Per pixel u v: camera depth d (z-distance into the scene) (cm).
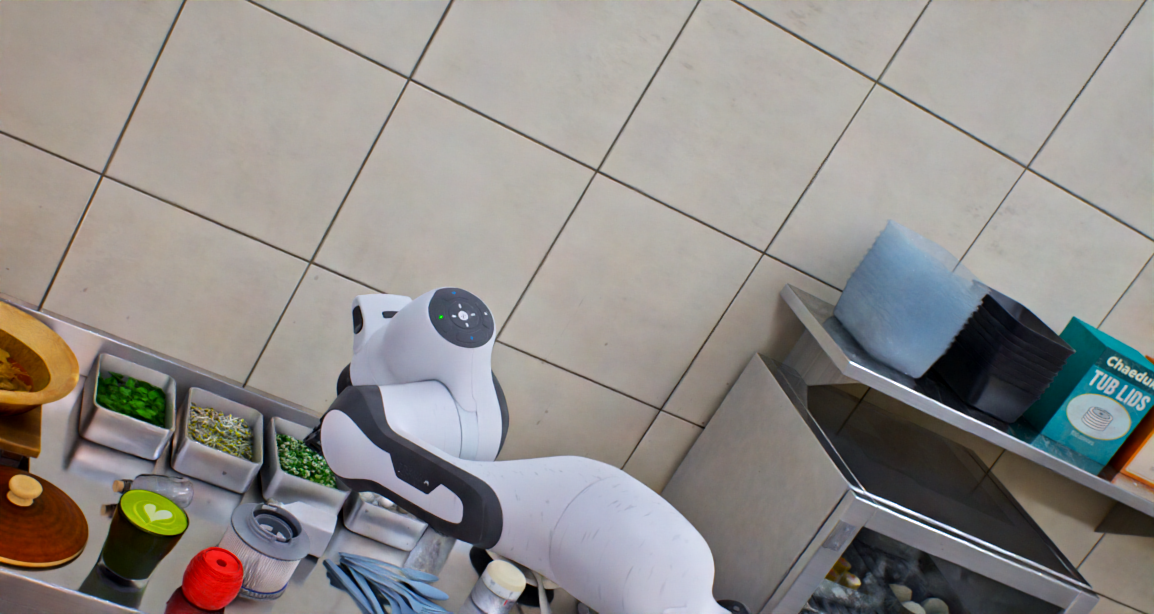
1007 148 213.3
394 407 129.9
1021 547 199.8
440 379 135.4
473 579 204.9
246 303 199.9
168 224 192.2
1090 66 209.8
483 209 200.6
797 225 212.1
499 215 201.5
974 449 239.0
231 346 202.5
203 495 187.1
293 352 204.9
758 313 217.9
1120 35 208.6
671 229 208.1
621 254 208.4
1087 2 204.8
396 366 137.5
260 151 190.1
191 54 182.4
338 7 183.4
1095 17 206.2
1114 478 217.8
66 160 185.6
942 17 201.3
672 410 222.9
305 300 201.5
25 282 192.0
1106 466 222.4
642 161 202.1
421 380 137.5
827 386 220.1
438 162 196.0
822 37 199.0
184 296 197.5
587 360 215.5
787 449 198.7
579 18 190.6
